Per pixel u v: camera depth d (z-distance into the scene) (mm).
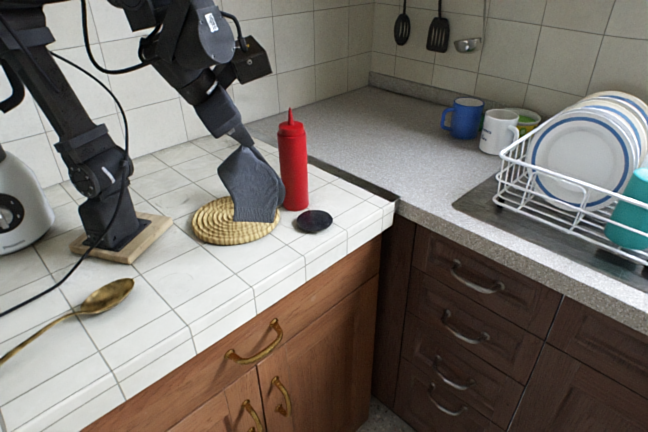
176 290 663
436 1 1305
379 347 1241
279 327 767
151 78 1018
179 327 601
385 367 1259
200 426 743
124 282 657
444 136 1189
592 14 1027
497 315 878
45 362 546
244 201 681
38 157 903
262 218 707
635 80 1016
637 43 986
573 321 757
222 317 641
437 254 937
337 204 881
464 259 889
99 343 574
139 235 757
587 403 808
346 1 1372
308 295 832
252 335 751
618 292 663
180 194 911
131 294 655
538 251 751
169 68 507
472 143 1148
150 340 581
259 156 659
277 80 1292
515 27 1170
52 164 929
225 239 761
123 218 731
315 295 850
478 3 1217
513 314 848
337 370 1055
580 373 787
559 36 1100
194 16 457
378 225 877
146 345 573
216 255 737
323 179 974
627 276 691
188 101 552
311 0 1271
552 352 815
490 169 1018
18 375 530
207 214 829
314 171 1007
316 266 770
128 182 735
